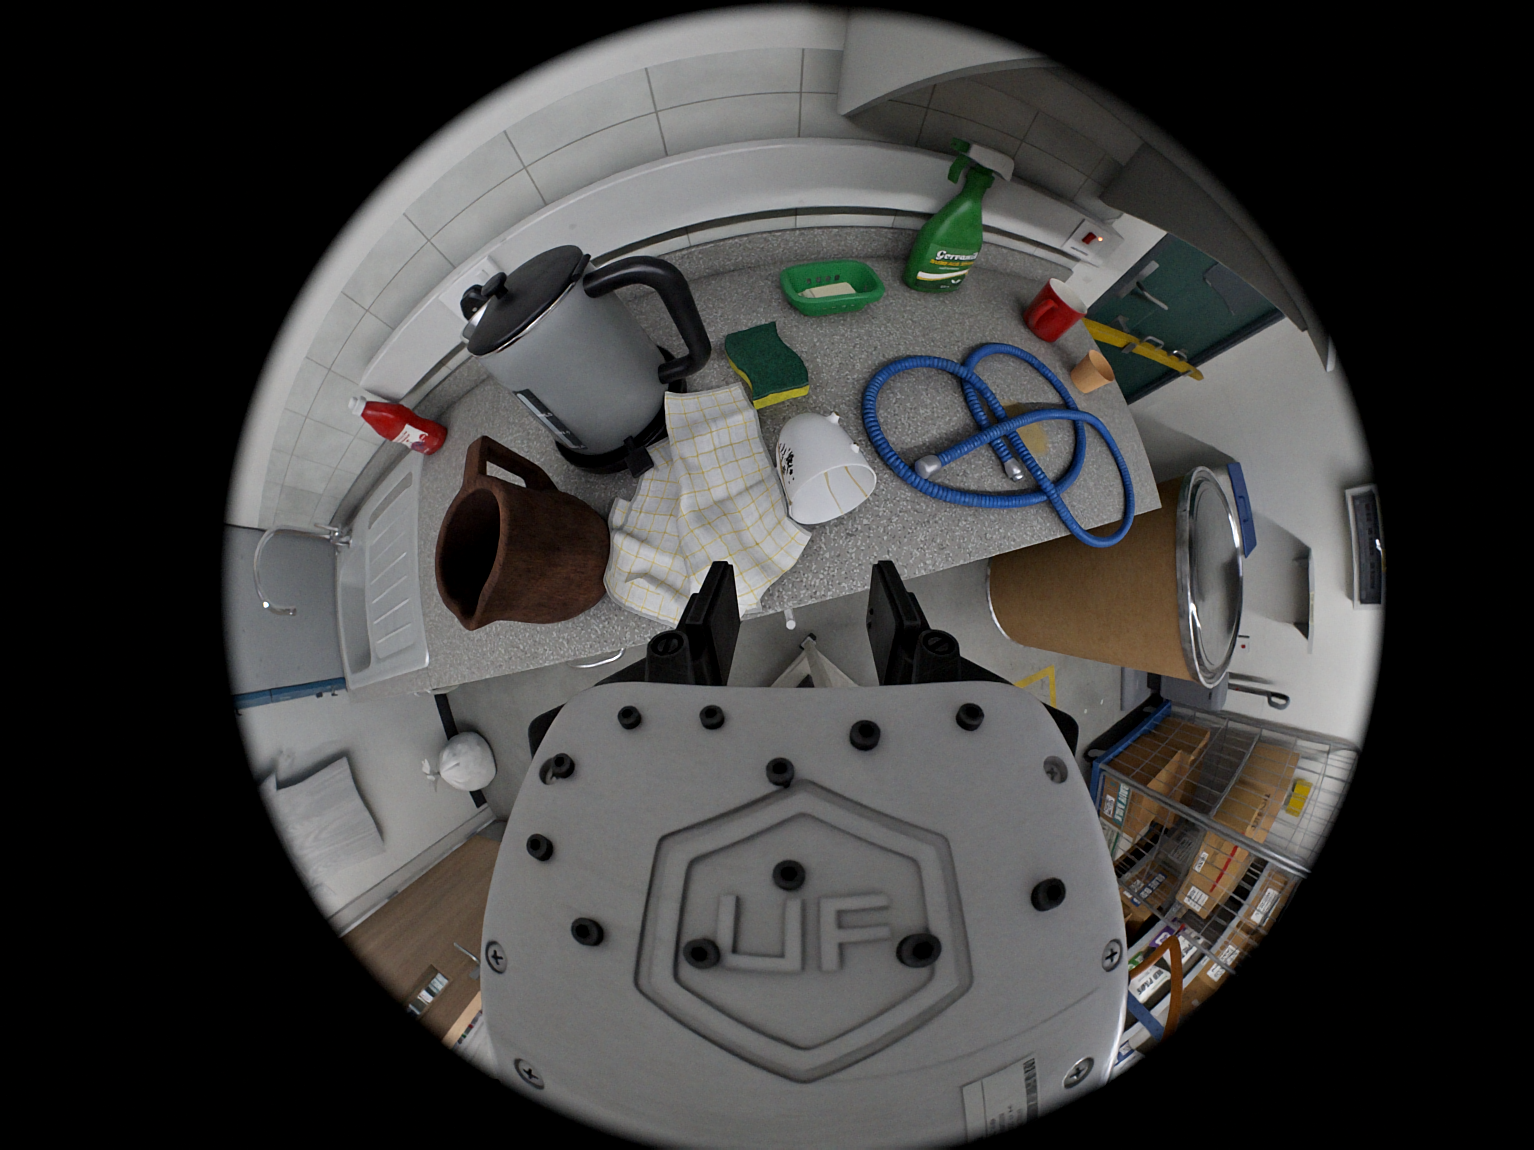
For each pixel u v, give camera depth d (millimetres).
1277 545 385
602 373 216
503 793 1163
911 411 355
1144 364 657
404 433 234
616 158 109
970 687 55
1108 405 373
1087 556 725
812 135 137
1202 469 396
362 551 329
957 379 360
